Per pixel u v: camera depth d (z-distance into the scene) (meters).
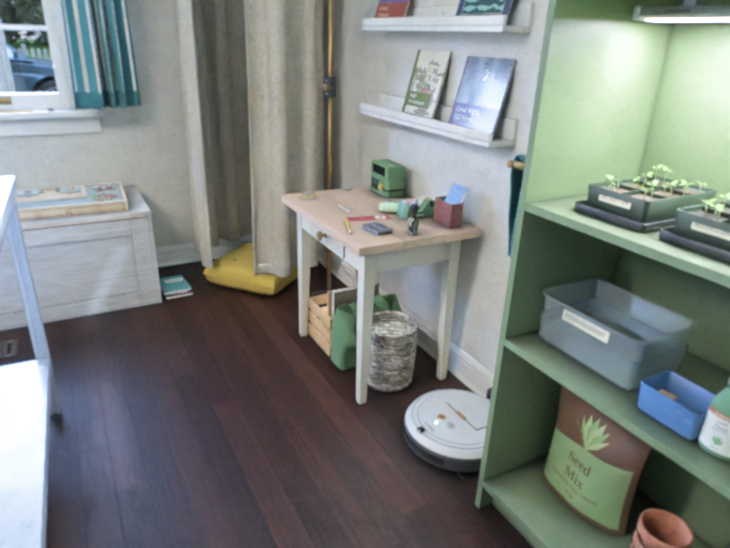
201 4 2.490
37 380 1.602
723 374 1.188
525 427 1.473
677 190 1.082
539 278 1.281
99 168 2.690
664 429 1.011
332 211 1.960
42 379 1.608
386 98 2.234
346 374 2.090
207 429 1.776
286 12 2.268
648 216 1.010
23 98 2.478
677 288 1.273
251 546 1.377
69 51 2.317
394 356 1.919
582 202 1.132
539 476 1.493
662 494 1.397
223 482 1.569
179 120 2.784
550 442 1.559
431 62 1.929
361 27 2.344
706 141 1.163
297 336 2.342
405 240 1.703
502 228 1.774
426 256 1.824
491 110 1.665
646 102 1.237
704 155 1.171
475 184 1.856
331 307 2.205
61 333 2.304
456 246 1.868
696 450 0.961
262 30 2.225
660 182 1.180
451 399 1.816
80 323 2.387
